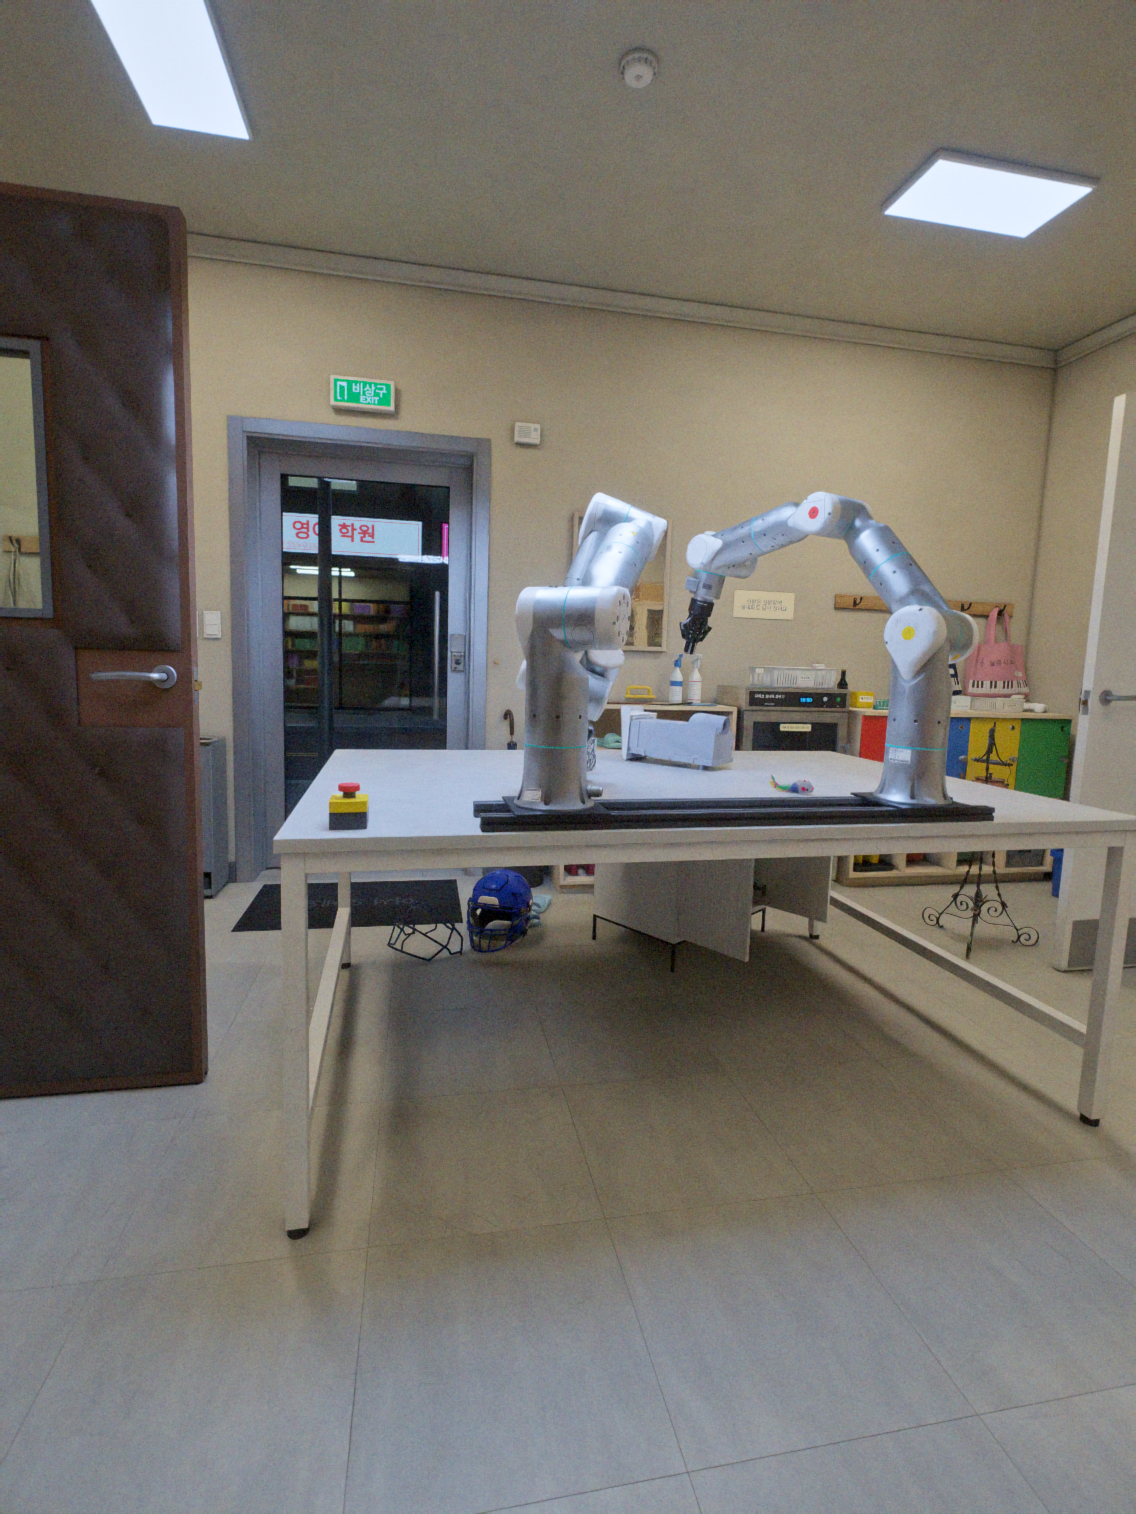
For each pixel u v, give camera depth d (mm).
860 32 1981
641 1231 1375
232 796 3362
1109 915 1693
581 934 2883
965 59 2057
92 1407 1024
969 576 3967
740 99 2227
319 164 2579
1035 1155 1630
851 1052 2048
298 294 3171
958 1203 1474
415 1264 1284
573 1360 1116
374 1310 1191
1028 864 3831
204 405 3151
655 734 2302
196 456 3168
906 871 3671
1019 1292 1264
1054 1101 1841
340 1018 2152
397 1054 1965
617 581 1375
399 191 2714
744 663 3773
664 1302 1223
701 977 2516
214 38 2032
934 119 2283
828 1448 1000
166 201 2818
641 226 2884
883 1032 2169
